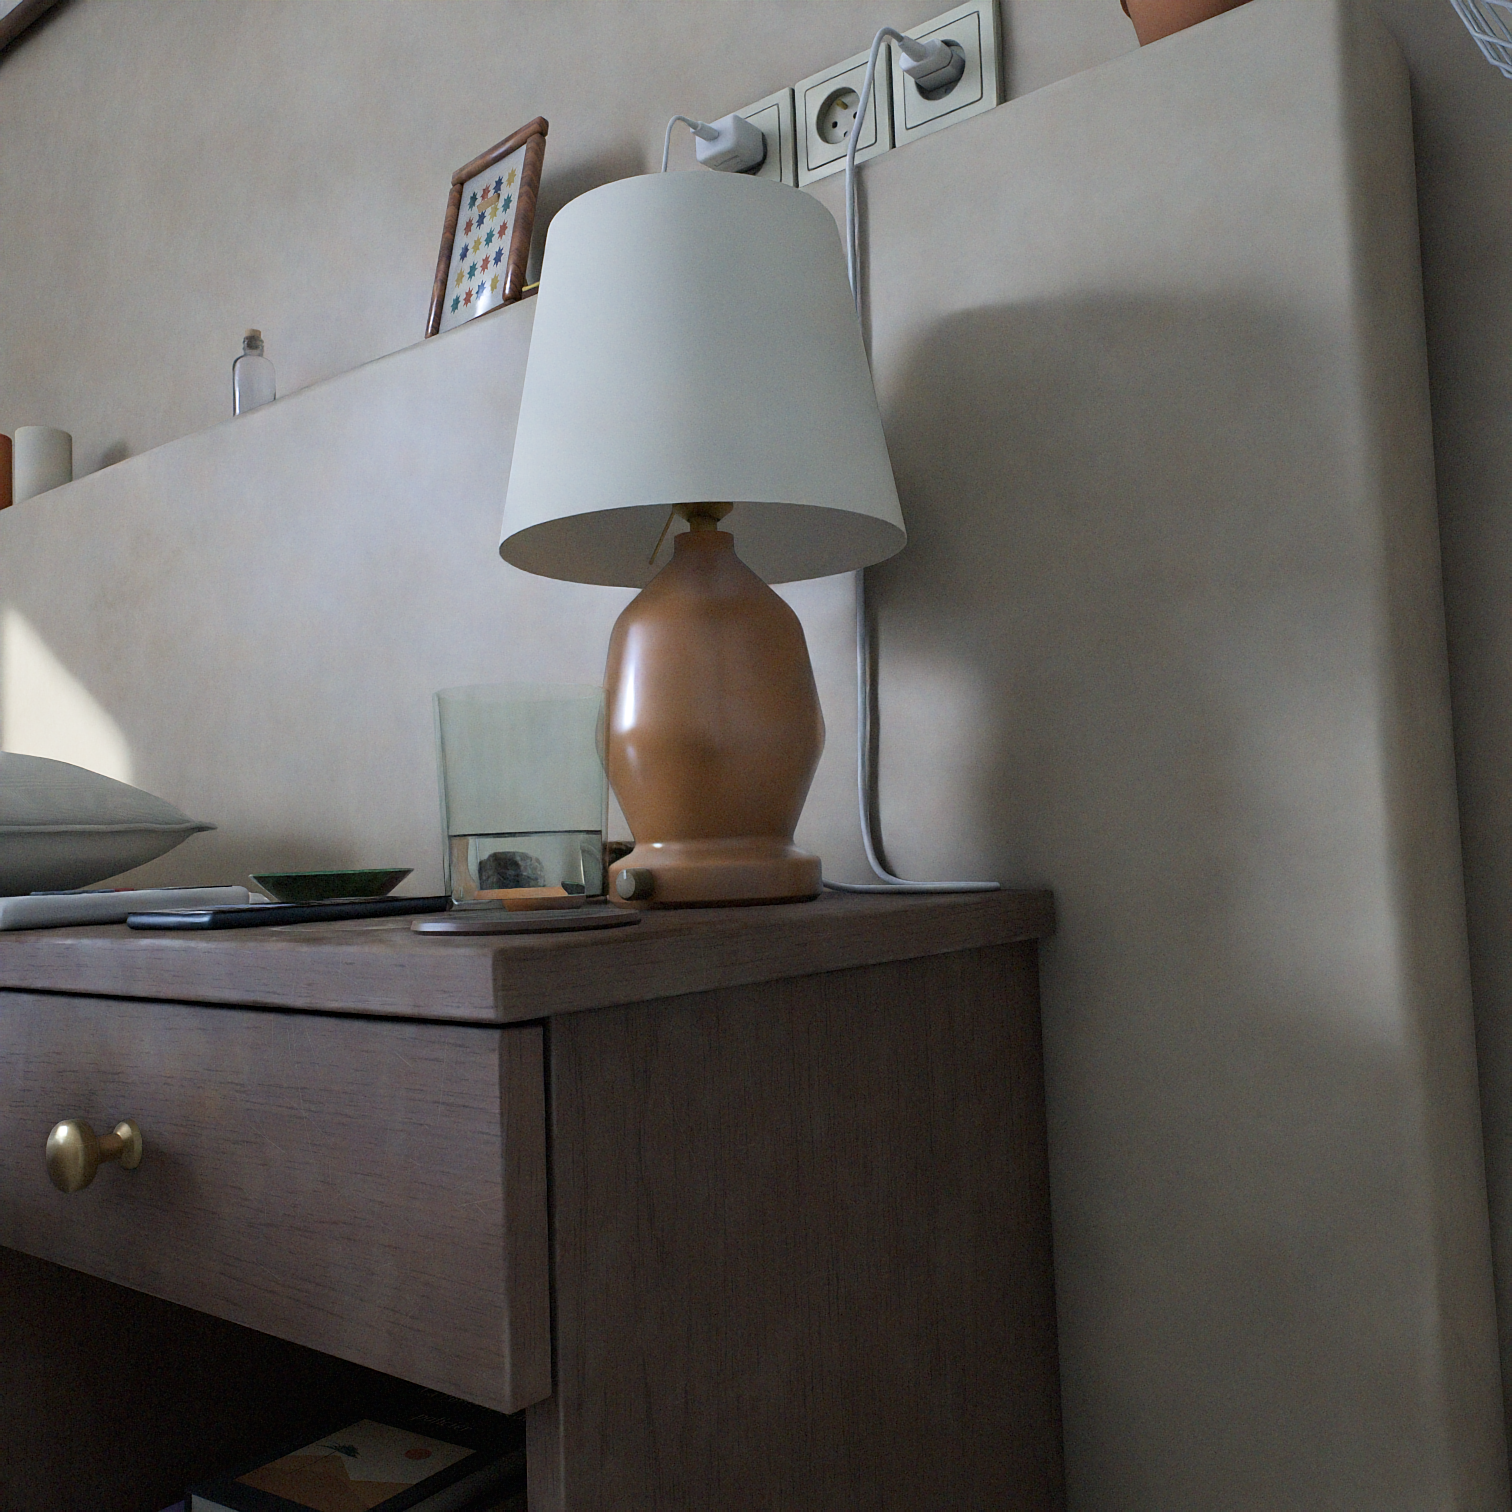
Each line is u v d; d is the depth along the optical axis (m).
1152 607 0.728
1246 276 0.702
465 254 1.177
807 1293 0.582
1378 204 0.690
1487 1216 0.717
